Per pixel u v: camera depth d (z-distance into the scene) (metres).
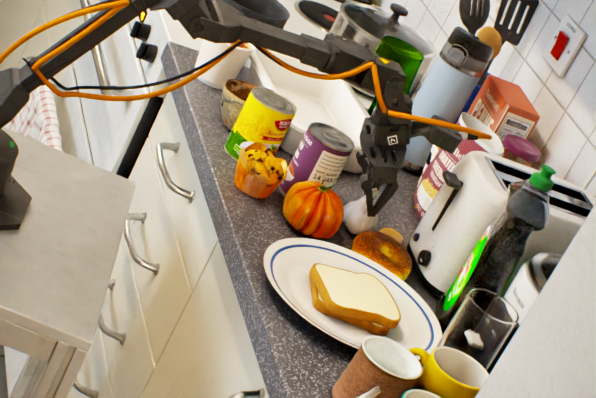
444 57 2.386
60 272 1.913
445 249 2.061
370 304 1.895
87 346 1.807
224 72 2.380
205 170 2.141
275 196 2.137
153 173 2.491
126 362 2.352
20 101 1.896
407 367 1.725
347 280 1.925
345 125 2.463
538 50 2.580
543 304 1.229
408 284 2.082
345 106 2.487
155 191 2.455
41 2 3.712
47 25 1.825
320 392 1.718
